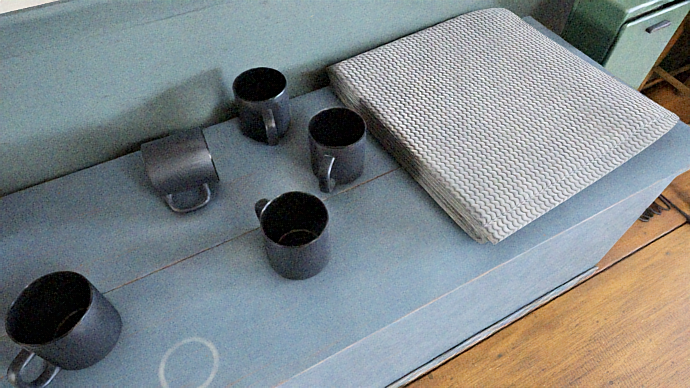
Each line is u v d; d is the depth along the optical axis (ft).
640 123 2.442
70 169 2.635
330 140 2.528
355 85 2.679
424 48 2.891
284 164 2.514
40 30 2.046
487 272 2.105
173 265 2.131
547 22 3.835
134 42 2.294
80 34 2.139
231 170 2.488
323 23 2.755
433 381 3.625
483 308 2.855
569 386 3.602
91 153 2.626
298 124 2.707
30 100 2.255
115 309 1.948
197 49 2.481
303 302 2.015
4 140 2.335
